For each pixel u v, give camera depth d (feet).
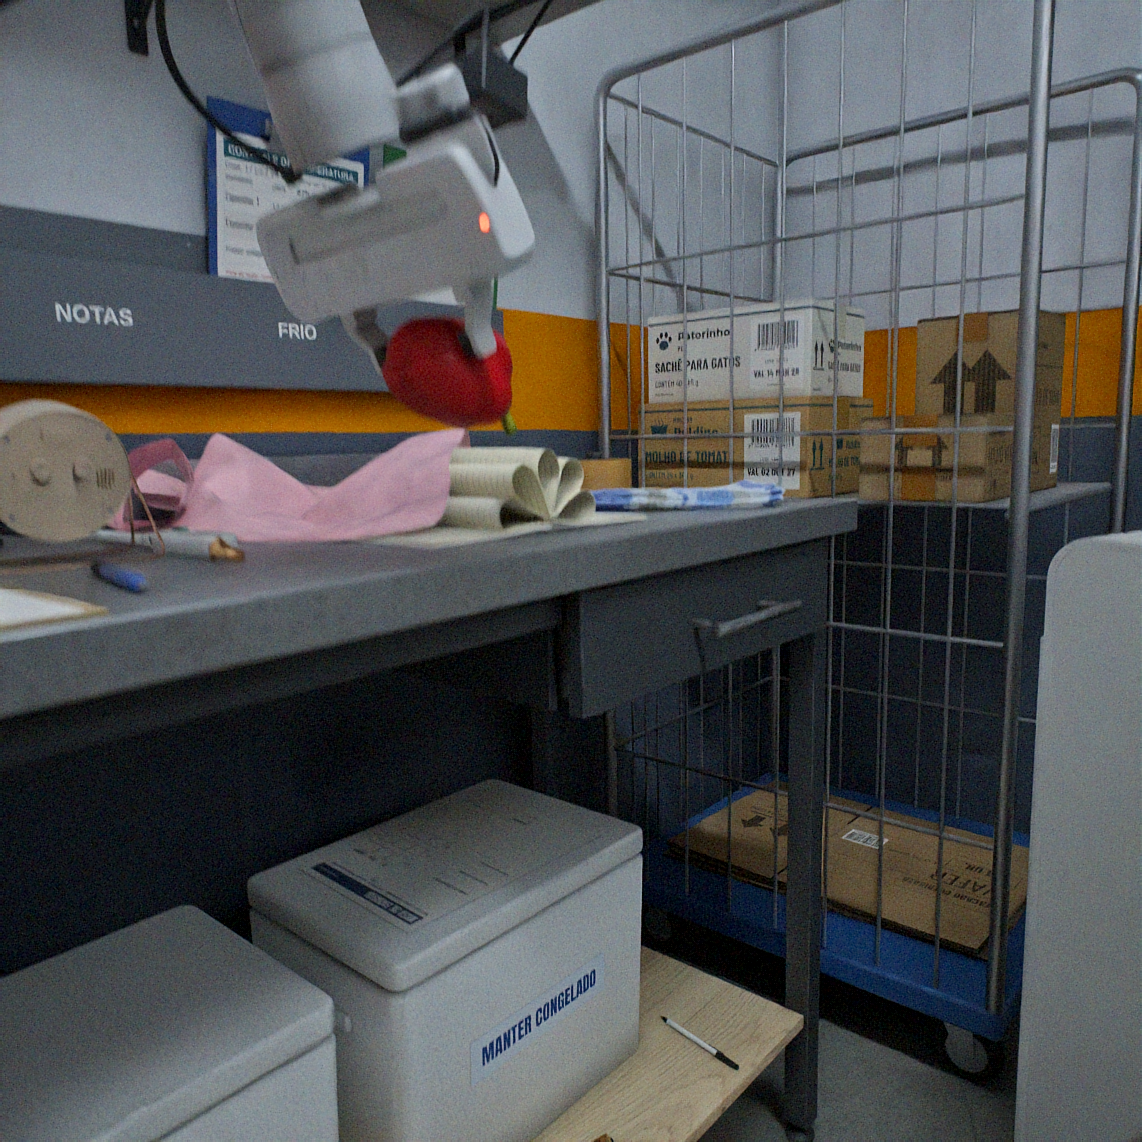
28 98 3.140
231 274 3.657
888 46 6.319
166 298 3.465
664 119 5.560
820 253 6.820
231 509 2.835
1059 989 3.158
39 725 1.579
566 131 5.178
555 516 2.980
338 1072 3.099
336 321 4.037
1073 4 5.575
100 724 1.656
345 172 3.945
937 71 6.130
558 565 2.405
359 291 1.922
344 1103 3.102
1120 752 2.902
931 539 6.532
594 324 5.493
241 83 3.711
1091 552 2.924
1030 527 6.090
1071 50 5.611
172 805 3.726
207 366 3.607
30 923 3.349
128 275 3.353
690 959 5.660
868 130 6.478
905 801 6.899
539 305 5.122
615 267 5.172
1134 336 5.317
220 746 3.866
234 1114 2.396
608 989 3.644
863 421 4.476
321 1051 2.597
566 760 5.611
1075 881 3.072
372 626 1.963
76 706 1.622
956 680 6.536
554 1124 3.449
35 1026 2.542
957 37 6.024
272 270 2.010
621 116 5.532
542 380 5.188
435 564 2.116
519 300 5.001
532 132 4.976
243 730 3.941
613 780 5.650
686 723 5.233
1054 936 3.156
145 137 3.444
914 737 6.792
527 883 3.297
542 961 3.309
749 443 4.875
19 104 3.121
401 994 2.839
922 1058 4.722
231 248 3.635
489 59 1.962
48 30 3.171
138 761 3.606
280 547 2.534
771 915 5.138
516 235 1.704
